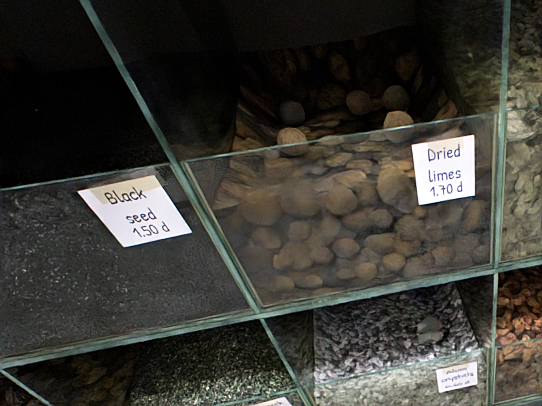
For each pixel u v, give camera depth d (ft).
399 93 1.803
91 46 1.859
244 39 1.956
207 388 1.990
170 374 2.041
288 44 2.005
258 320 2.135
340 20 1.981
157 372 2.065
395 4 1.982
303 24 1.962
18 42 1.799
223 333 2.061
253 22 1.918
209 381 2.001
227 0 1.845
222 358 2.021
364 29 2.026
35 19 1.759
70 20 1.784
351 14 1.973
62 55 1.860
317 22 1.968
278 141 1.584
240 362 2.016
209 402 1.965
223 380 2.002
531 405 2.428
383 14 1.999
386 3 1.972
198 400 1.969
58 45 1.833
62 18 1.775
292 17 1.935
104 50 1.878
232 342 2.040
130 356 2.362
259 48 1.992
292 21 1.946
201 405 1.958
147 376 2.067
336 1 1.927
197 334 2.118
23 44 1.807
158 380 2.044
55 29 1.794
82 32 1.819
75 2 1.748
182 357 2.059
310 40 2.012
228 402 1.978
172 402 1.975
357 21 1.997
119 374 2.258
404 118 1.587
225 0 1.844
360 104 1.836
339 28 2.002
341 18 1.976
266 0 1.873
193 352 2.058
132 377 2.125
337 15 1.965
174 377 2.027
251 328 2.090
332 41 2.033
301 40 2.004
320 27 1.984
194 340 2.097
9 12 1.728
